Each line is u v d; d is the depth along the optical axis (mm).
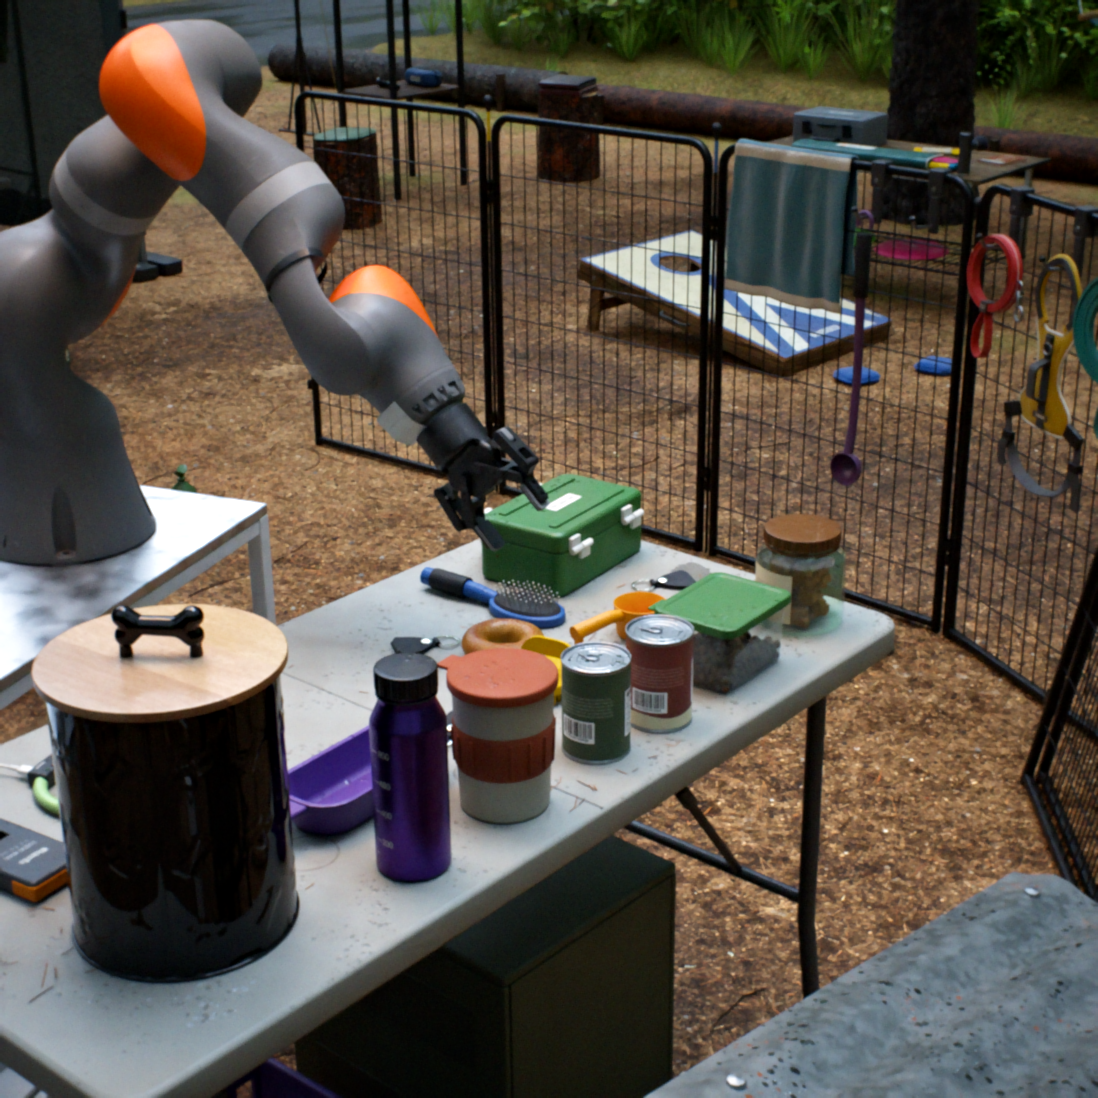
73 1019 1555
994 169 6309
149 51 2109
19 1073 1539
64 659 1587
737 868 2486
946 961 1350
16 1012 1565
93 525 2496
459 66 8473
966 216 3640
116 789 1531
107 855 1562
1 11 6331
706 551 4417
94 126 2273
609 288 6155
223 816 1560
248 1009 1565
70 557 2486
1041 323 3405
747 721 2053
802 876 2414
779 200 3951
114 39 6701
